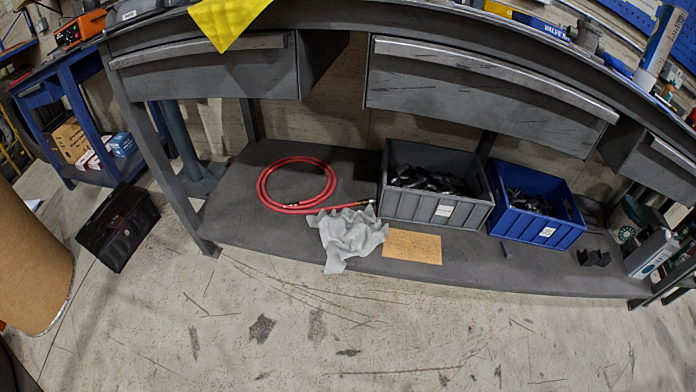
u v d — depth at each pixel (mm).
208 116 1275
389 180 1035
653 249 629
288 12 313
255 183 1057
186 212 808
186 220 829
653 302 807
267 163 1147
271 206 955
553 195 992
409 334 842
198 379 688
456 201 824
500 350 785
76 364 594
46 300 631
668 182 314
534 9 610
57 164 1095
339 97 1092
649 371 561
